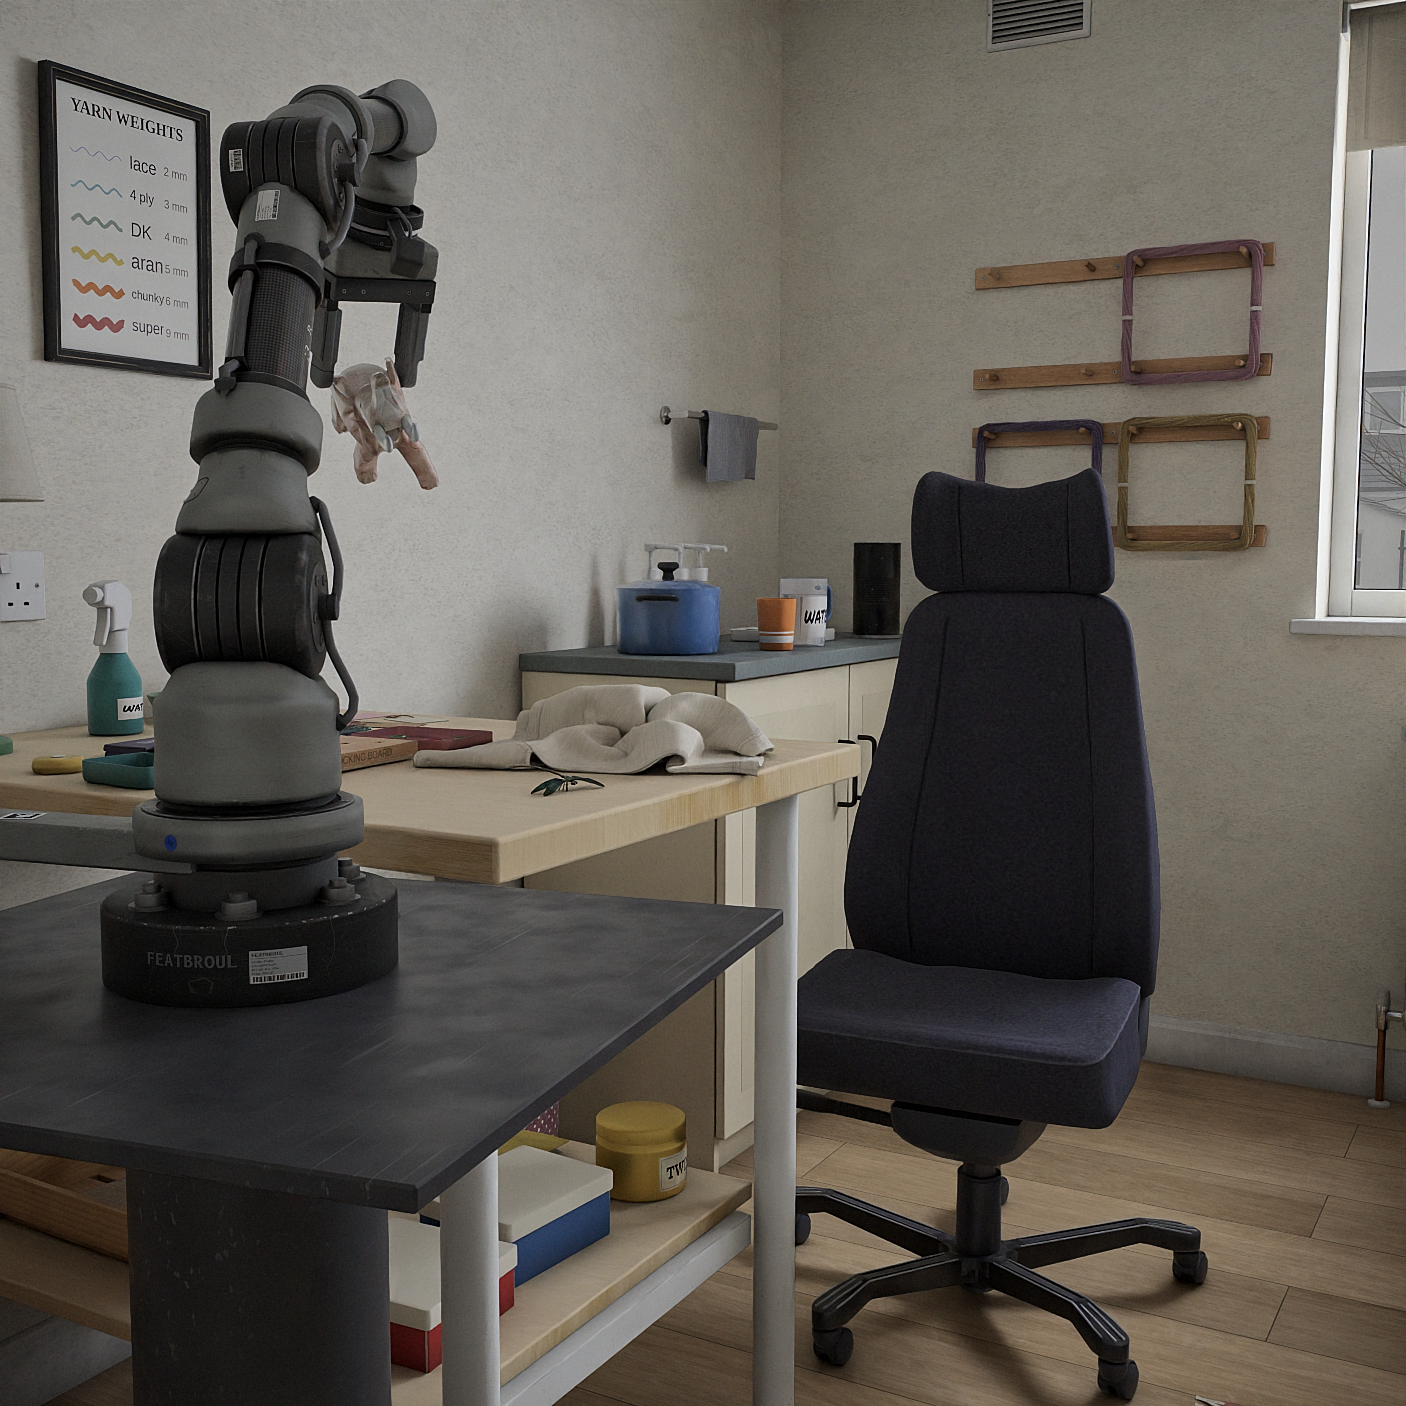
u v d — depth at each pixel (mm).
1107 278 3271
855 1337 2179
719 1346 2154
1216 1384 2058
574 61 2901
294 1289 893
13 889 1950
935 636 2391
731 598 3524
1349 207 3191
